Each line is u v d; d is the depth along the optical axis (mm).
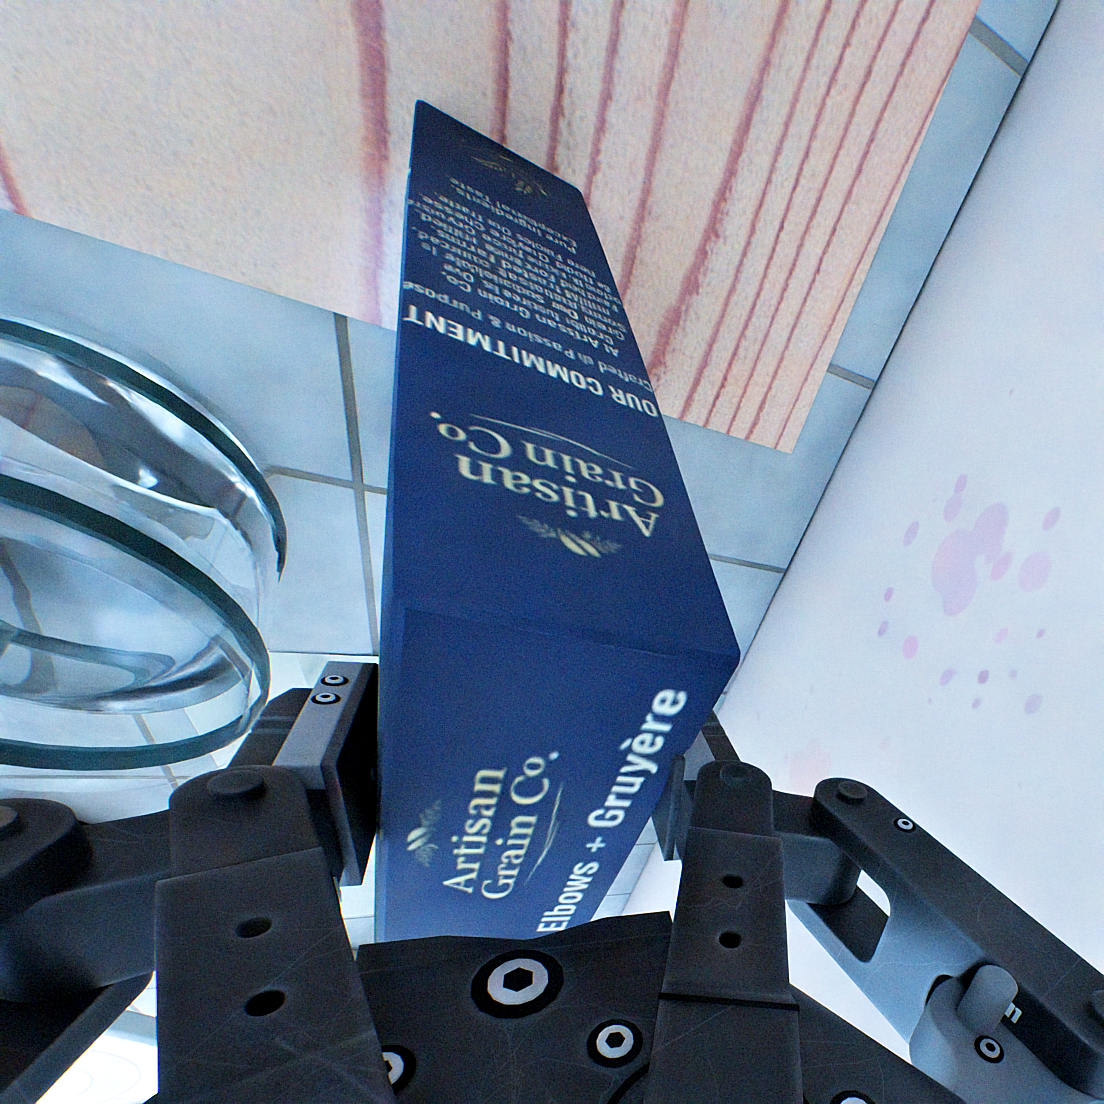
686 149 193
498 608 72
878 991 95
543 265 143
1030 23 193
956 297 231
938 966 84
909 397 255
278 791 74
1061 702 193
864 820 96
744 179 202
